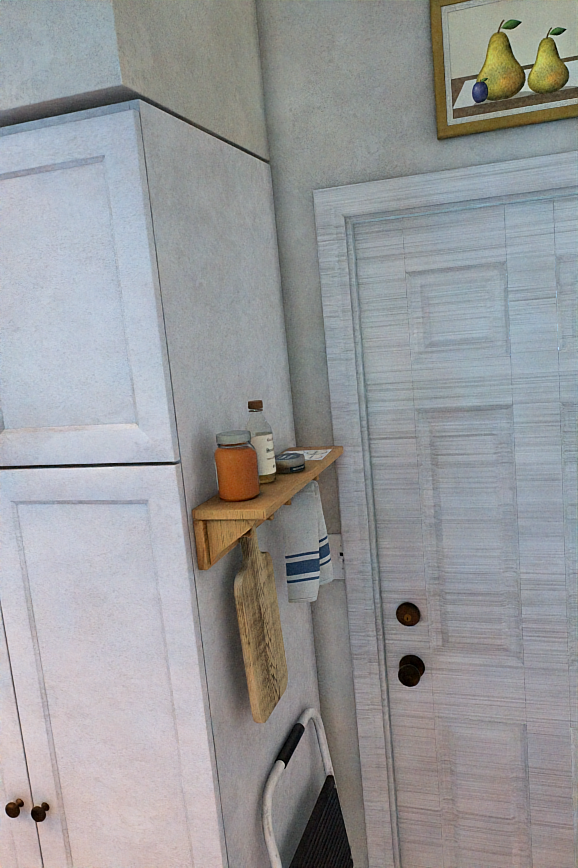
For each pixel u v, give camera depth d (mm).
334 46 1594
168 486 1195
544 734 1741
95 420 1223
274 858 1450
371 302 1682
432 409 1685
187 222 1257
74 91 1091
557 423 1604
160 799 1326
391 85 1573
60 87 1097
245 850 1396
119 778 1347
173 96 1224
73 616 1312
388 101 1581
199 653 1243
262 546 1543
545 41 1459
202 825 1299
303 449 1687
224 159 1424
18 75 1115
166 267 1177
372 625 1800
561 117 1468
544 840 1789
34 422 1262
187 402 1231
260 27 1636
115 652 1297
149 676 1284
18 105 1125
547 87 1472
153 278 1139
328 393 1741
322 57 1606
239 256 1479
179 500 1195
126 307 1160
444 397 1670
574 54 1447
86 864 1410
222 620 1334
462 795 1839
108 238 1155
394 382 1699
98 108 1136
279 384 1686
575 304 1556
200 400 1280
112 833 1376
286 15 1614
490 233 1577
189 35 1292
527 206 1544
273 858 1450
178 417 1198
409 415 1703
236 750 1373
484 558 1712
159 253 1156
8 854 1471
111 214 1143
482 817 1833
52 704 1364
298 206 1682
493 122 1507
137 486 1213
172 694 1272
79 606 1304
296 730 1659
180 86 1250
